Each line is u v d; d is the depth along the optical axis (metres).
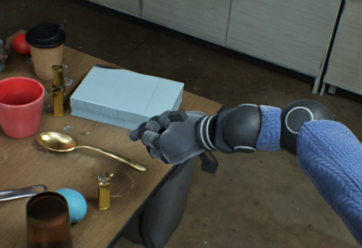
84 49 2.960
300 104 0.906
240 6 2.751
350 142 0.857
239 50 2.900
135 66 2.882
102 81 1.384
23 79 1.290
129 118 1.317
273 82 2.877
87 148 1.276
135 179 1.215
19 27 3.069
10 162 1.222
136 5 3.025
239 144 0.943
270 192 2.289
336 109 2.749
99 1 3.123
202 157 1.065
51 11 3.226
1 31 3.024
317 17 2.603
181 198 1.997
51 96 1.406
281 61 2.803
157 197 1.847
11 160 1.227
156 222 1.927
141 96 1.353
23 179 1.188
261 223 2.161
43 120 1.335
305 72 2.774
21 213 1.119
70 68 1.503
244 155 2.444
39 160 1.234
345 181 0.824
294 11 2.639
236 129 0.937
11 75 1.458
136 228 1.992
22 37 1.501
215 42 2.941
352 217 0.812
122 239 2.048
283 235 2.125
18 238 1.073
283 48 2.762
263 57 2.837
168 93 1.371
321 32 2.631
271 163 2.420
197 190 2.264
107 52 2.957
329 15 2.573
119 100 1.333
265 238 2.107
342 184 0.826
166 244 2.048
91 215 1.130
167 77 2.833
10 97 1.301
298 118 0.892
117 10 3.122
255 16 2.742
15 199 1.145
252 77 2.895
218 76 2.877
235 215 2.181
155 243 2.002
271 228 2.146
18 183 1.178
